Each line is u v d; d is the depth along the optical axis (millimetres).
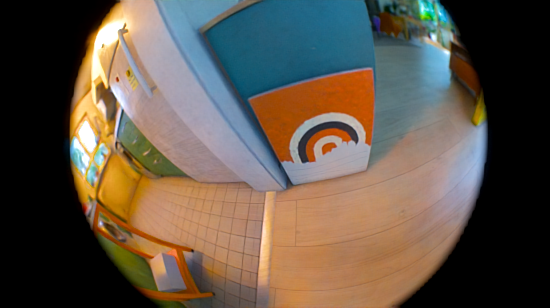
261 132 537
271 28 266
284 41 292
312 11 222
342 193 555
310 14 229
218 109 335
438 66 714
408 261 145
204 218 701
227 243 542
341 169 579
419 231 214
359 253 320
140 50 167
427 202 273
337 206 522
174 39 184
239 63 340
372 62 294
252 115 478
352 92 354
